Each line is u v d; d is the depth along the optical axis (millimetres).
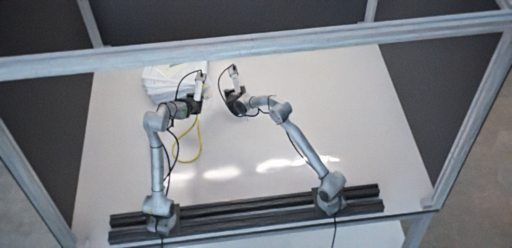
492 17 1312
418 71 2116
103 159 2194
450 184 1885
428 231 2749
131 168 2162
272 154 2200
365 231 2494
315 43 1281
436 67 1932
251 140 2251
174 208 1864
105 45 2619
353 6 2636
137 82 2492
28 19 1743
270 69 2539
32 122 1694
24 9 1716
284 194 2023
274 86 2463
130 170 2155
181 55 1241
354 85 2460
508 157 3057
